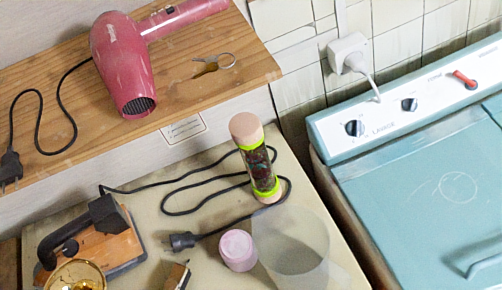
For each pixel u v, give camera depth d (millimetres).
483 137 854
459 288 707
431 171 851
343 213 917
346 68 956
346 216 901
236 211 961
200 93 622
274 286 837
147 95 595
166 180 1072
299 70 982
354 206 864
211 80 631
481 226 754
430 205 811
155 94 609
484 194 786
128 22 666
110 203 908
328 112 946
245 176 1008
